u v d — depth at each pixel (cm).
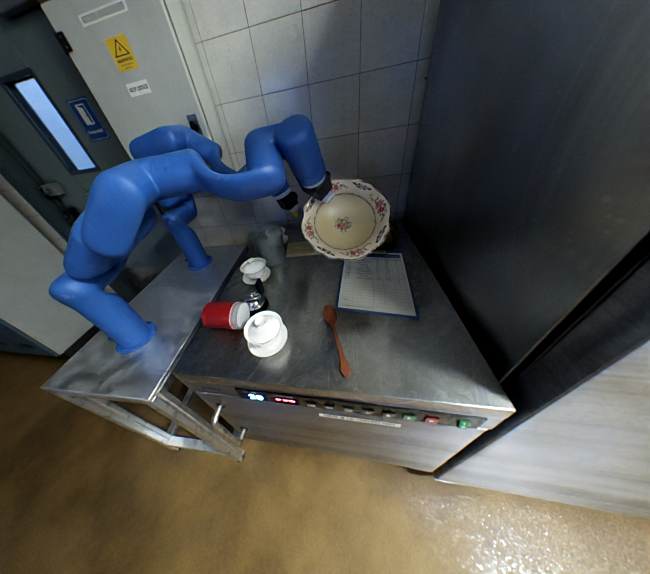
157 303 85.2
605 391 28.2
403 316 54.0
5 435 127.2
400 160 91.0
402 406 41.8
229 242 135.2
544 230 31.9
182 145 64.3
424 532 75.9
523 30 34.2
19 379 159.9
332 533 78.9
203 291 87.1
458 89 52.7
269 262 85.6
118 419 78.7
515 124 36.4
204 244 139.8
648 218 21.1
